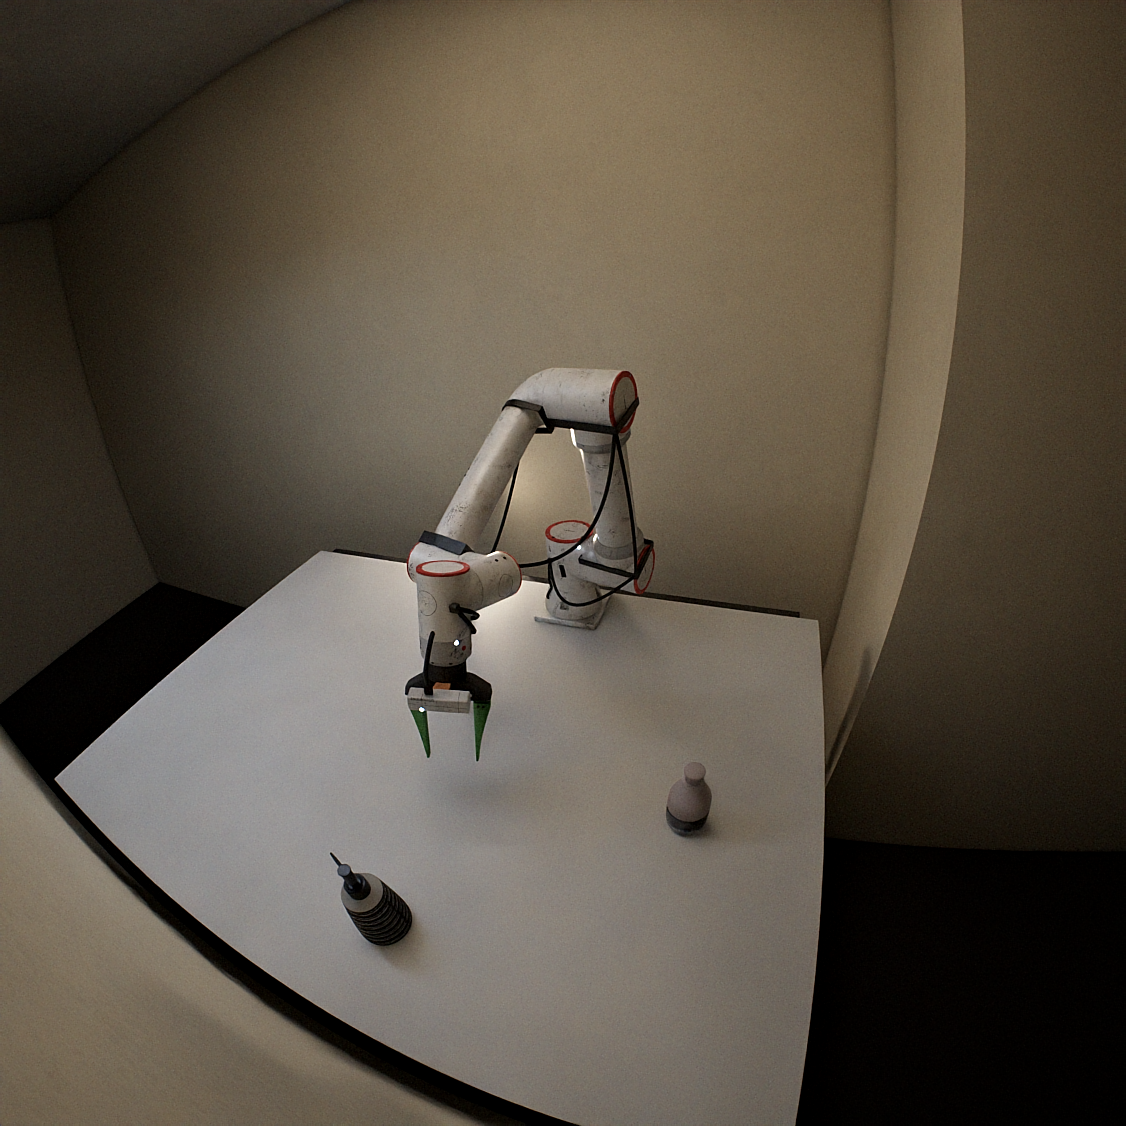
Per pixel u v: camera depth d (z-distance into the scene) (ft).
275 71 3.957
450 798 2.935
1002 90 1.545
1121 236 1.641
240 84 4.111
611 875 2.460
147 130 4.693
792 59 2.867
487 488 3.015
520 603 4.684
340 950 2.062
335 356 5.803
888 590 3.593
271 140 4.467
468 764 3.163
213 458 7.552
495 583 2.670
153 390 7.304
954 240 2.198
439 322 5.185
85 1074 0.181
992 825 4.043
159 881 2.241
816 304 3.953
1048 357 2.187
